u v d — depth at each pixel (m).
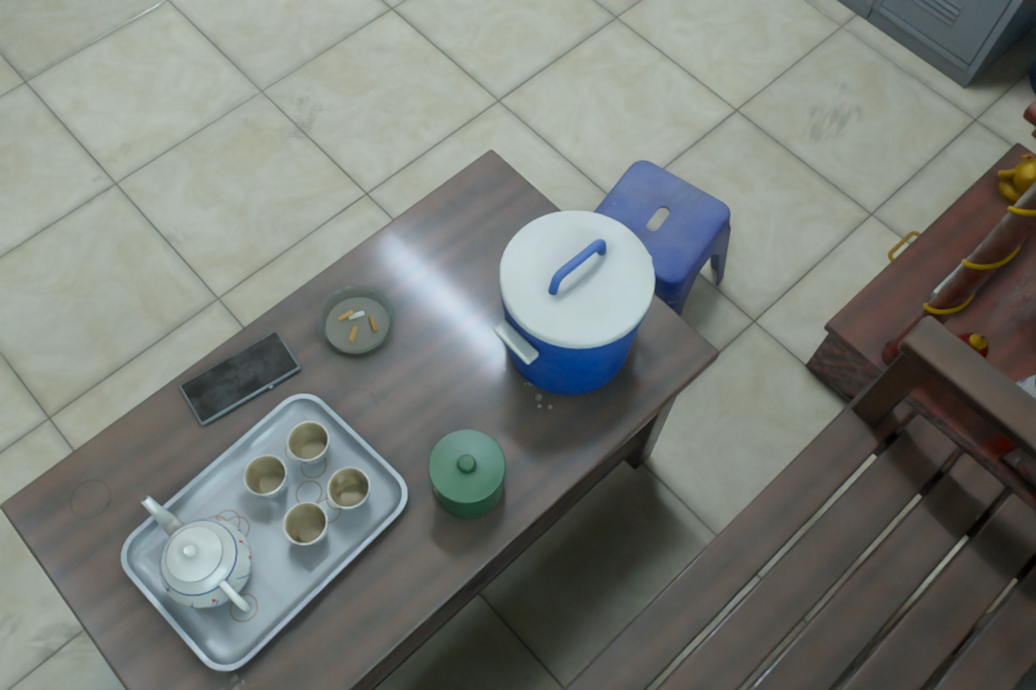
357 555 1.220
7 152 2.059
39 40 2.208
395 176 2.043
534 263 1.183
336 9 2.264
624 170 2.058
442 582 1.206
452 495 1.165
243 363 1.331
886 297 1.703
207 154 2.064
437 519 1.243
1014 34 2.127
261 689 1.145
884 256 1.966
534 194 1.481
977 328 1.677
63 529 1.231
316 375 1.335
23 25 2.228
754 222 2.001
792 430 1.787
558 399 1.323
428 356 1.351
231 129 2.095
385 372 1.338
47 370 1.825
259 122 2.105
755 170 2.063
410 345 1.358
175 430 1.295
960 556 1.260
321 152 2.070
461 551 1.224
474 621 1.621
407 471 1.272
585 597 1.641
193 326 1.872
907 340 1.151
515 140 2.092
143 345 1.852
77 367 1.828
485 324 1.375
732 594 1.233
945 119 2.134
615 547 1.682
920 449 1.328
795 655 1.199
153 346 1.851
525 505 1.253
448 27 2.242
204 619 1.177
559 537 1.689
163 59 2.186
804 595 1.234
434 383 1.332
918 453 1.325
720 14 2.272
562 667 1.588
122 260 1.939
